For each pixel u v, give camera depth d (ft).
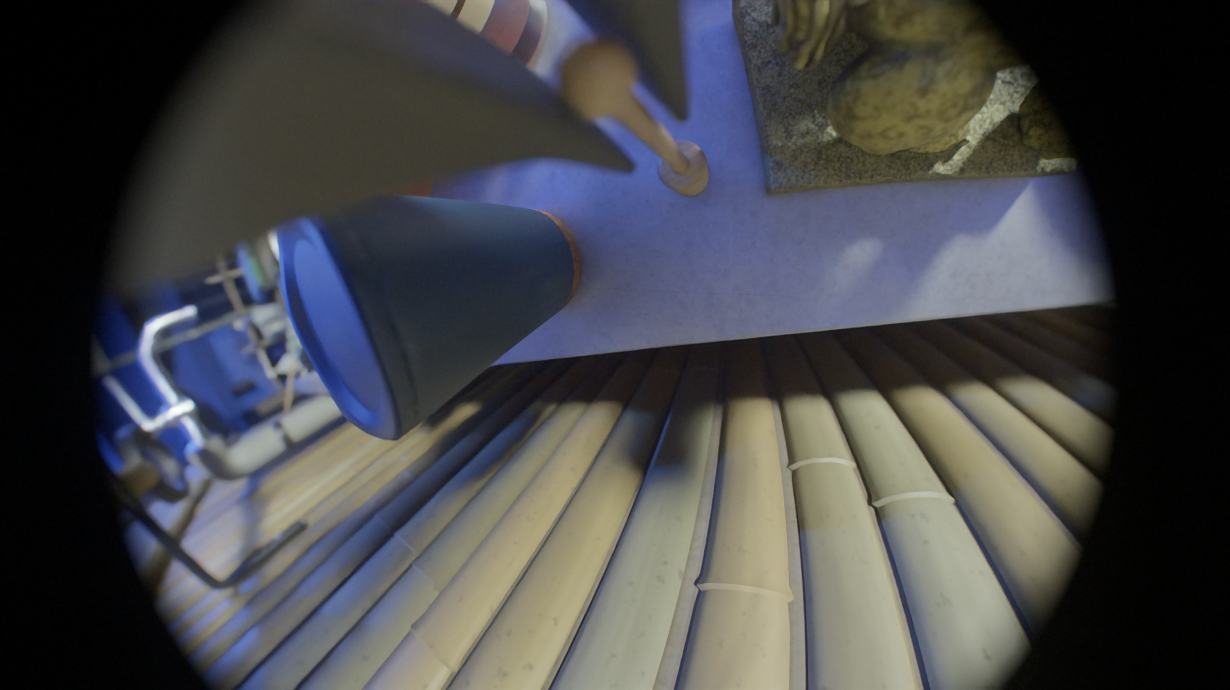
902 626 0.195
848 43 0.181
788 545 0.364
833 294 0.365
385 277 0.178
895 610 0.211
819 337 0.887
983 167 0.168
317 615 0.354
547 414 1.017
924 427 0.409
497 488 0.667
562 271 0.435
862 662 0.177
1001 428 0.311
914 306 0.311
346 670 0.265
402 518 0.641
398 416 0.215
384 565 0.476
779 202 0.345
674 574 0.374
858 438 0.471
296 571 0.463
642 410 0.817
